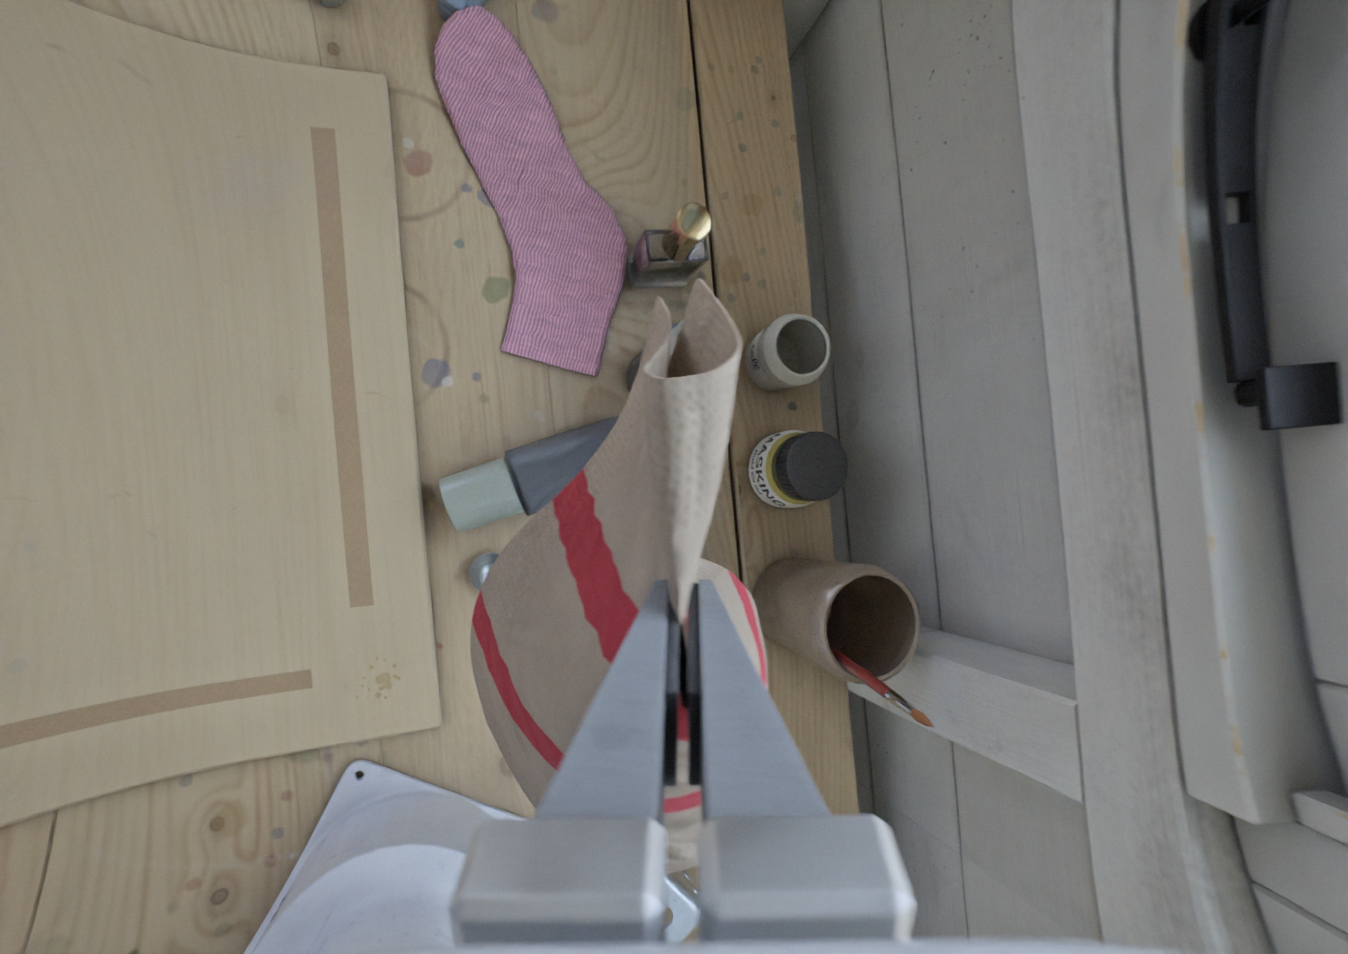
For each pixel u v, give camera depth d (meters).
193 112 0.388
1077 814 0.369
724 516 0.479
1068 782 0.313
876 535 0.535
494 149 0.437
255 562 0.388
